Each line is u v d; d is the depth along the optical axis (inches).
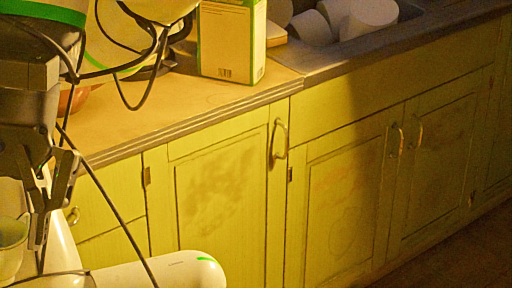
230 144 71.26
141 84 70.97
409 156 90.71
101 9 38.96
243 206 75.83
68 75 29.72
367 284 101.05
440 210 101.05
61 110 64.60
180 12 33.16
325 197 83.65
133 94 69.33
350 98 79.29
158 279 41.98
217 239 75.41
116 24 38.13
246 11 67.10
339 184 84.29
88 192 62.85
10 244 30.74
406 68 83.29
